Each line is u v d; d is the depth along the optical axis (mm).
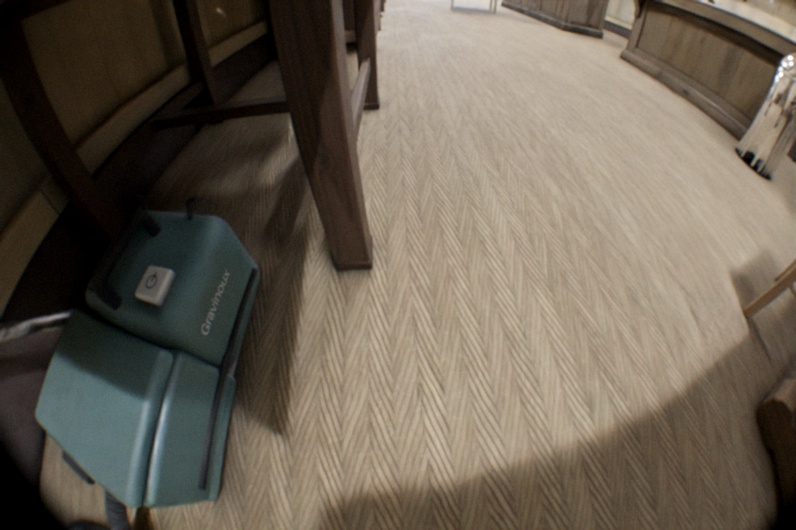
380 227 599
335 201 391
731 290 414
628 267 510
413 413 325
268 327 410
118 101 512
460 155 809
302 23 230
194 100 879
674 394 284
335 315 442
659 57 1773
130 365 164
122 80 516
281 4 214
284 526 166
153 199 622
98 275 185
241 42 1168
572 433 281
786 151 666
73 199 320
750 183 767
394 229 596
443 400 341
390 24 2469
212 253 312
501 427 304
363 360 386
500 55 1696
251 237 557
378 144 842
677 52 1563
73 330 158
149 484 88
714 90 1284
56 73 274
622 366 351
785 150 666
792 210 615
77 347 146
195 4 681
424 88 1185
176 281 255
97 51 395
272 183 696
